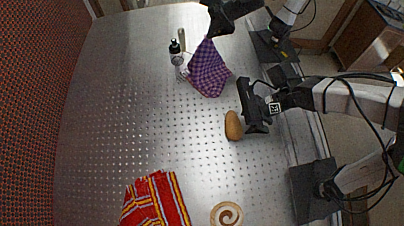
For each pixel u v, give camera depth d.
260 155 0.575
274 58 0.697
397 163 0.169
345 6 1.123
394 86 0.180
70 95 0.674
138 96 0.670
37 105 0.484
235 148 0.586
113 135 0.601
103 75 0.716
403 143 0.154
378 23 0.989
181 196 0.510
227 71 0.702
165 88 0.685
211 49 0.586
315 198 0.455
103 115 0.634
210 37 0.532
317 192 0.444
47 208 0.436
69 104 0.655
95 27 0.871
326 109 0.307
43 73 0.519
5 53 0.321
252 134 0.607
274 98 0.440
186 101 0.661
